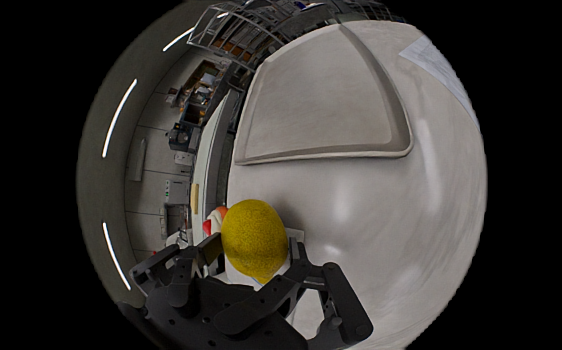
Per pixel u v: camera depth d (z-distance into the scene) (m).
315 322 0.080
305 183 0.127
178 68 1.193
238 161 0.221
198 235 0.458
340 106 0.102
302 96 0.140
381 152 0.064
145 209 1.265
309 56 0.135
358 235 0.083
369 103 0.079
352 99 0.092
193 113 1.877
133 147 0.889
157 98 1.130
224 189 2.110
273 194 0.160
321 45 0.116
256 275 0.085
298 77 0.149
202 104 1.869
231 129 2.090
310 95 0.131
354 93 0.090
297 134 0.140
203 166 0.431
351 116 0.094
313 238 0.112
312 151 0.119
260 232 0.091
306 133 0.131
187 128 1.566
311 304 0.094
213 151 0.385
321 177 0.115
